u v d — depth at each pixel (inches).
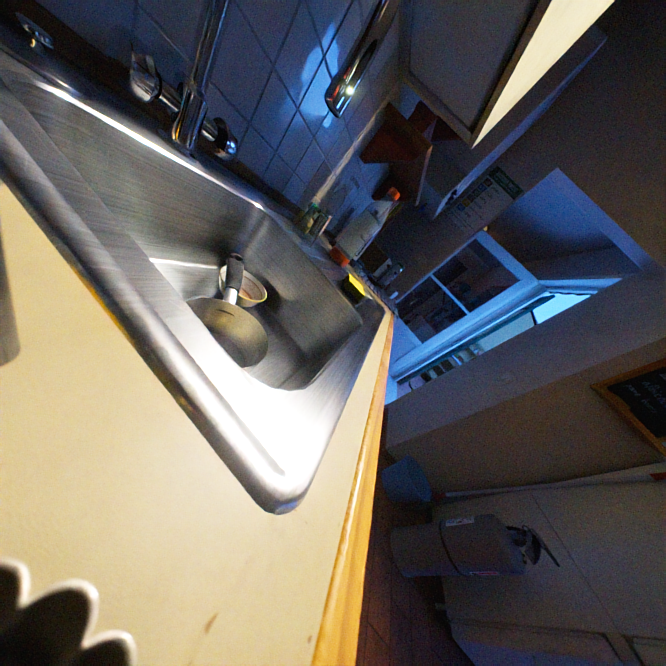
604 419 39.80
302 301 18.22
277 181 22.70
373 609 34.19
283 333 18.80
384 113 25.79
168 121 10.39
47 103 6.76
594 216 46.95
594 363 38.50
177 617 2.12
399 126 25.47
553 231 78.49
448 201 47.03
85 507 2.16
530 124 41.57
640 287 45.00
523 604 34.70
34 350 2.63
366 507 4.69
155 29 10.12
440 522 41.80
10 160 3.93
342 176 30.18
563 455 44.23
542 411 43.56
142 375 3.29
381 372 11.40
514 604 35.34
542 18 11.23
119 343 3.36
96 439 2.51
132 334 3.48
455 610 39.59
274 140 18.77
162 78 9.09
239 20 11.73
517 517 44.20
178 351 3.83
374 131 27.18
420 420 61.79
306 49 14.99
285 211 24.16
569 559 35.11
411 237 60.51
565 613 31.37
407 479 50.27
